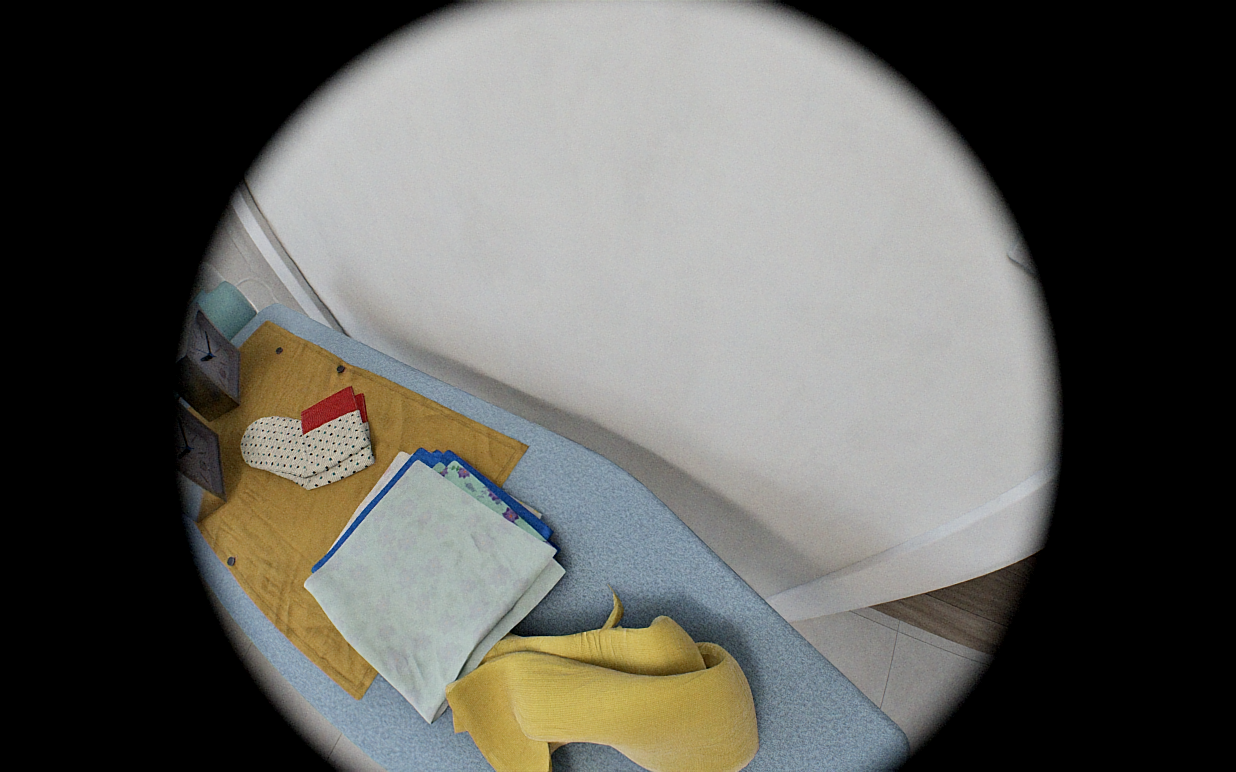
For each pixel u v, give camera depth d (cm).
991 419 25.3
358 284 56.2
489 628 29.6
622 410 49.6
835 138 17.7
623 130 22.4
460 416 42.7
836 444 36.0
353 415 41.8
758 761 26.7
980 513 31.8
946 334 22.7
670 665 26.0
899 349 25.3
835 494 42.4
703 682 23.9
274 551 34.6
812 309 26.3
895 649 104.0
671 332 34.6
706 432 44.7
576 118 23.0
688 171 22.8
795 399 34.0
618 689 23.8
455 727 26.0
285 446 39.4
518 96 23.2
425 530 34.9
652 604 33.0
